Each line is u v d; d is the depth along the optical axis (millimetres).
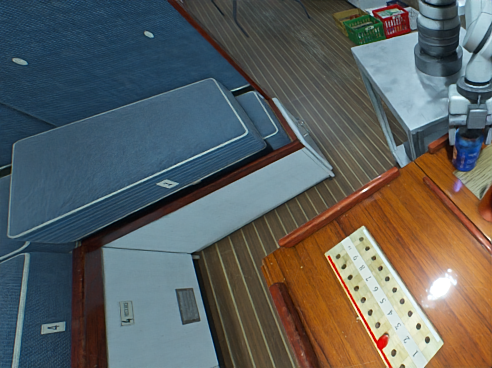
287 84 1696
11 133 646
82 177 590
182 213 794
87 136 664
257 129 848
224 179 809
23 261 560
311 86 1701
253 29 2128
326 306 318
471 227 376
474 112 282
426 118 517
